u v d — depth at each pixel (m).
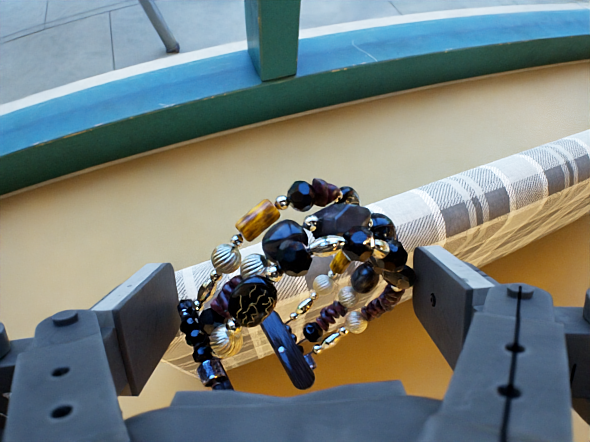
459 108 0.562
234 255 0.096
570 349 0.060
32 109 0.445
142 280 0.094
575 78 0.624
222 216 0.459
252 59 0.485
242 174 0.488
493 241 0.305
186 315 0.104
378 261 0.095
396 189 0.486
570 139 0.286
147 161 0.493
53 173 0.468
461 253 0.291
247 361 0.350
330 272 0.144
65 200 0.461
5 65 1.315
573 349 0.060
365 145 0.518
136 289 0.087
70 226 0.445
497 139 0.536
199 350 0.096
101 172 0.483
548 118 0.566
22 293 0.402
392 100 0.562
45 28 1.427
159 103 0.452
